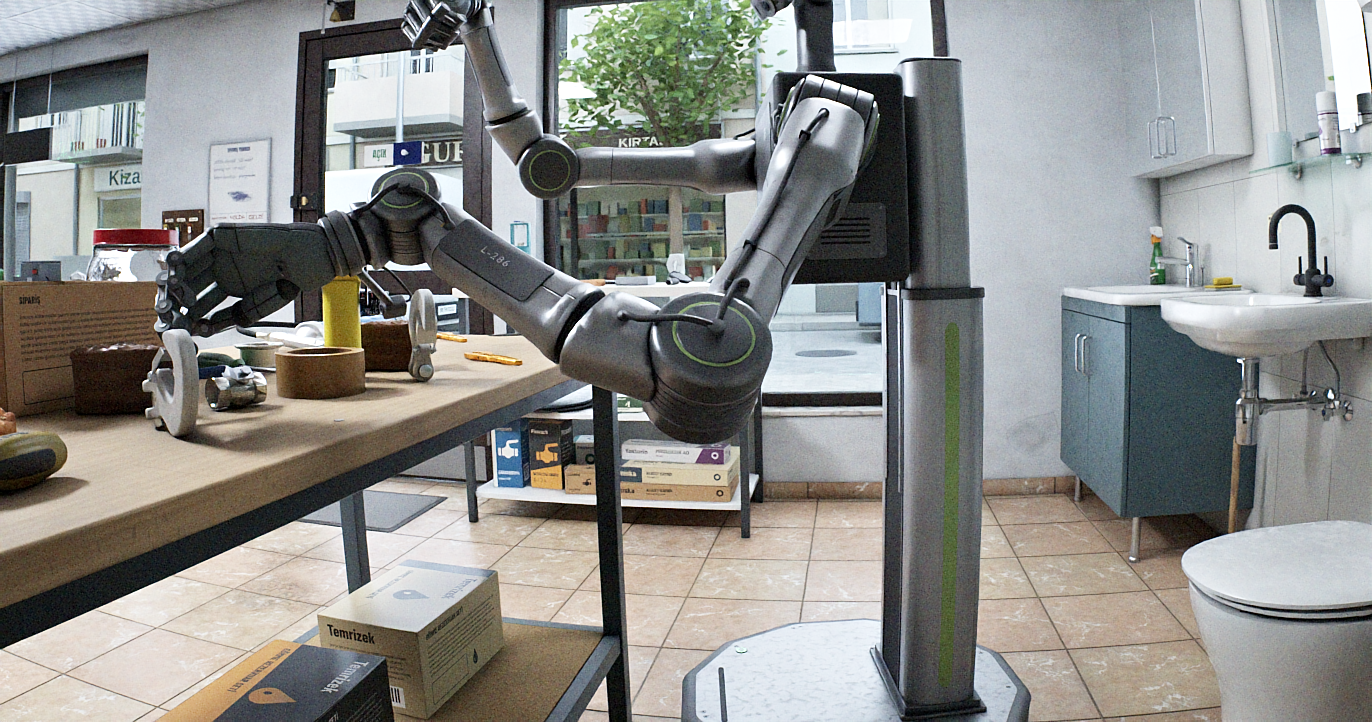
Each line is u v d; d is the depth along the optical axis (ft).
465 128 11.672
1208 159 7.889
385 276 11.805
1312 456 6.201
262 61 12.290
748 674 4.340
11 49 13.225
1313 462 6.175
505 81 4.360
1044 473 10.295
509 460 10.007
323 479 1.988
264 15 12.322
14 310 2.092
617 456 5.125
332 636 3.939
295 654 3.464
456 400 2.794
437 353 4.290
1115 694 5.079
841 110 3.119
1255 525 7.191
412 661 3.843
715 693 4.125
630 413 9.597
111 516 1.292
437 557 8.403
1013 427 10.383
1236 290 7.474
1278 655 3.346
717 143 4.857
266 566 7.731
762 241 2.595
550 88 11.794
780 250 2.587
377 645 3.884
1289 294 6.428
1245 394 6.036
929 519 3.819
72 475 1.526
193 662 5.454
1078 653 5.785
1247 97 7.424
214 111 12.418
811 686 4.170
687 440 2.303
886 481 4.373
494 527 9.539
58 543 1.152
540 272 2.374
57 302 2.281
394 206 2.421
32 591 1.078
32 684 4.605
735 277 2.450
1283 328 5.245
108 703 4.607
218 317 2.340
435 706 3.914
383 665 3.505
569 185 4.549
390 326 3.544
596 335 2.228
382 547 8.619
